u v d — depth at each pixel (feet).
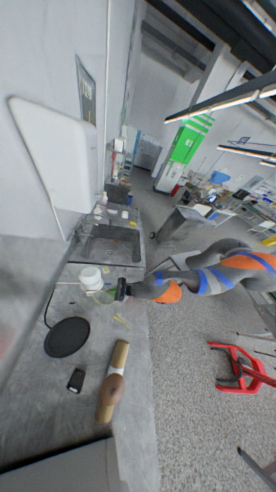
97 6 1.992
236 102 4.860
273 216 15.104
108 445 1.136
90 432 1.217
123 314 2.073
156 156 20.376
